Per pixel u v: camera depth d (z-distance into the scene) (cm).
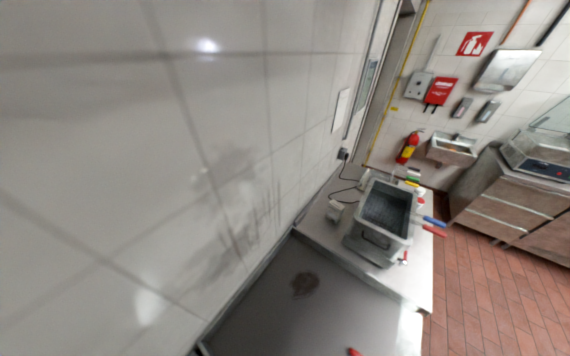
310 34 42.4
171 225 30.8
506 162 155.8
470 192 177.4
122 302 28.4
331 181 126.9
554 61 134.1
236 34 27.0
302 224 97.8
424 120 208.7
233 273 58.3
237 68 29.5
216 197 37.6
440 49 170.1
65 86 15.3
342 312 66.6
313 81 52.7
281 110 44.9
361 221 70.6
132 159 22.0
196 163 30.2
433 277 154.0
